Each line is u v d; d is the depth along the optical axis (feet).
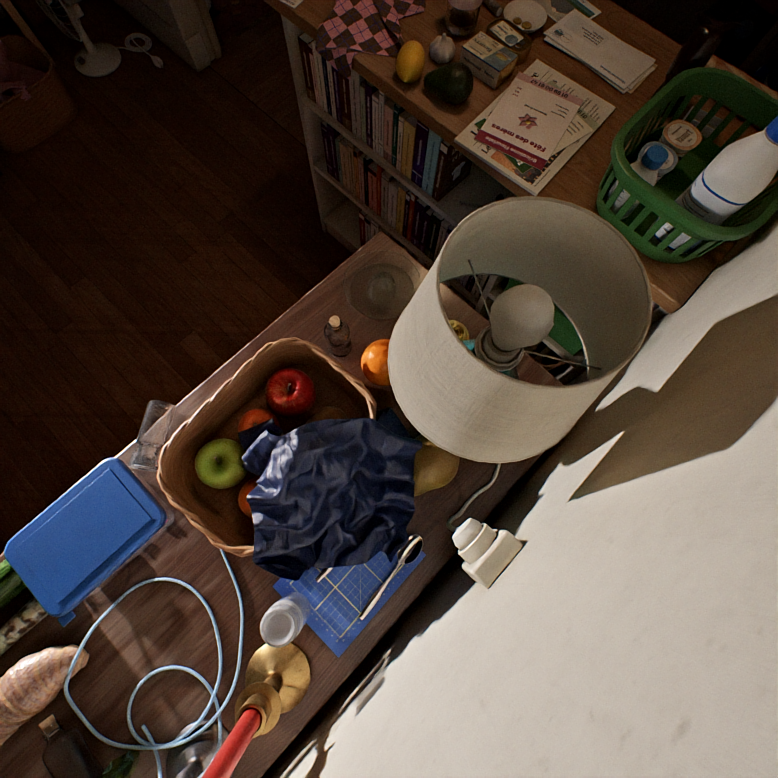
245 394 2.115
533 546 1.429
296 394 1.983
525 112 2.794
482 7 3.097
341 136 4.057
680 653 0.611
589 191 2.666
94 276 5.501
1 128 5.614
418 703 1.210
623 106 2.869
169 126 6.208
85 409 5.014
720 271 2.365
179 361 5.212
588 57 2.953
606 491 1.284
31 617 1.817
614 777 0.546
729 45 6.983
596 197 2.654
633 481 1.183
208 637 1.892
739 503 0.755
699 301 2.218
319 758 1.540
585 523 1.229
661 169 2.424
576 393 1.071
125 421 4.988
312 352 2.061
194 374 5.171
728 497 0.793
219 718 1.781
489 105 2.812
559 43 2.981
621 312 1.292
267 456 1.823
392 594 1.953
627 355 1.158
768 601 0.561
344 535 1.903
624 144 2.413
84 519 1.800
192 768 1.641
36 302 5.377
